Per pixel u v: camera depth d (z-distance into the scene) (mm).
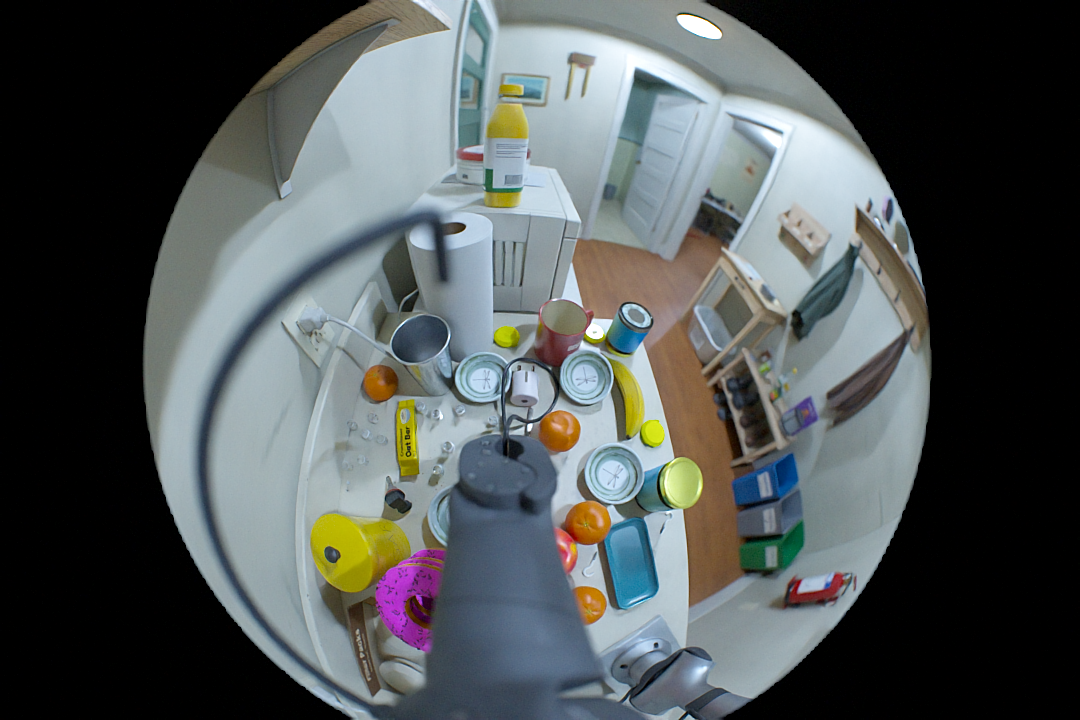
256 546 80
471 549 85
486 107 1139
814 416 762
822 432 721
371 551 161
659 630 191
